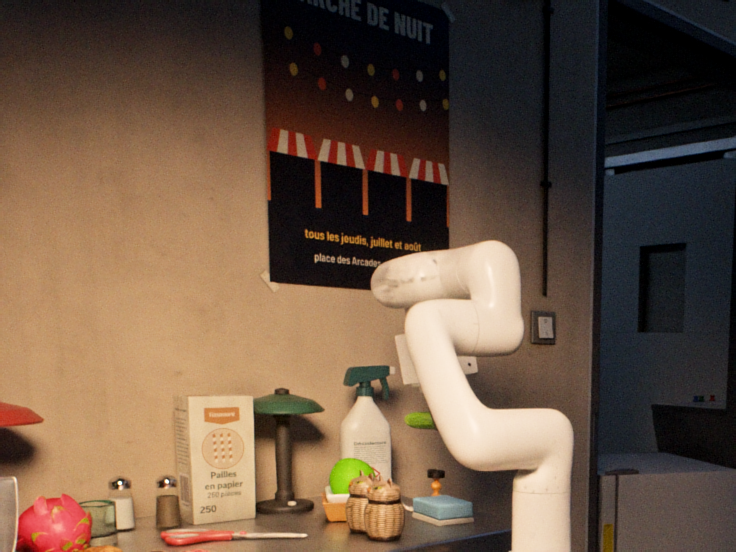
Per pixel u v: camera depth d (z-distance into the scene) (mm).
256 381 1674
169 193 1521
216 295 1600
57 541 1189
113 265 1468
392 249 1862
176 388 1566
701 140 4126
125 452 1514
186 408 1461
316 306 1749
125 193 1470
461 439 1114
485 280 1248
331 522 1535
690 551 2646
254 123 1618
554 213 2201
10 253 1359
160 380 1544
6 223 1351
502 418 1133
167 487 1438
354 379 1695
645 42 2581
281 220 1672
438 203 1934
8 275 1360
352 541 1391
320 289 1752
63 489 1449
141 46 1464
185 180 1539
